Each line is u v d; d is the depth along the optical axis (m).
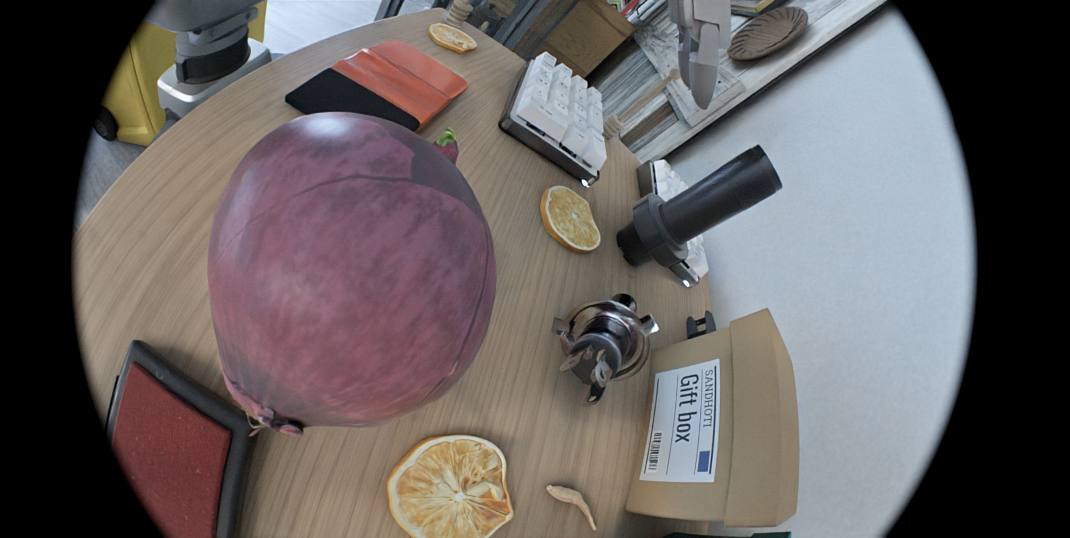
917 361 0.071
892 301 0.113
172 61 0.287
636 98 0.794
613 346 0.109
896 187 0.125
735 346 0.127
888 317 0.113
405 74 0.138
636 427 0.146
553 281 0.154
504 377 0.115
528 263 0.149
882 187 0.144
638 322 0.116
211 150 0.068
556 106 0.188
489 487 0.088
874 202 0.153
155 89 0.270
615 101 0.960
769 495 0.064
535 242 0.158
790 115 0.301
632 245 0.196
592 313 0.131
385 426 0.081
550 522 0.094
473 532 0.075
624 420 0.143
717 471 0.094
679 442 0.122
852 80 0.187
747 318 0.130
